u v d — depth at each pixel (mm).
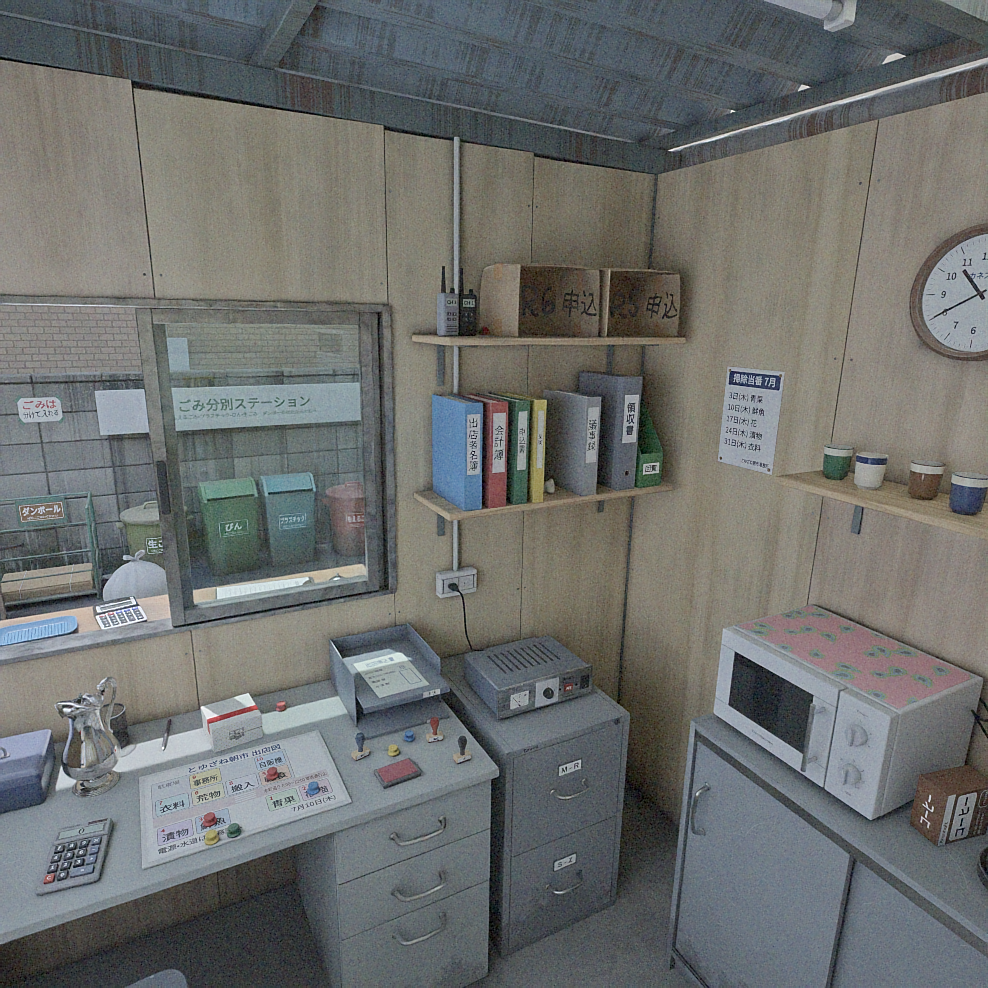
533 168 2047
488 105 2038
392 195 1866
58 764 1703
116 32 1590
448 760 1744
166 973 1450
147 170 1589
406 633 2183
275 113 1686
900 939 1346
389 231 1885
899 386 1614
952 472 1394
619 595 2625
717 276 2069
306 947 2014
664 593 2440
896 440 1634
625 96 1954
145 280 1639
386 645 2131
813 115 1864
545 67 1806
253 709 1830
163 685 1887
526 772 1859
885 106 1687
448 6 1434
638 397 2113
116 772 1671
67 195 1530
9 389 4382
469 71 1748
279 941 2032
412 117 1842
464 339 1776
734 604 2149
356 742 1733
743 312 1997
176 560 1822
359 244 1855
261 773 1673
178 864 1402
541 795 1907
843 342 1728
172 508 1788
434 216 1935
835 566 1817
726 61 1602
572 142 2082
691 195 2127
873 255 1636
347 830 1568
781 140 1960
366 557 2092
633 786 2729
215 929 2068
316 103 1724
